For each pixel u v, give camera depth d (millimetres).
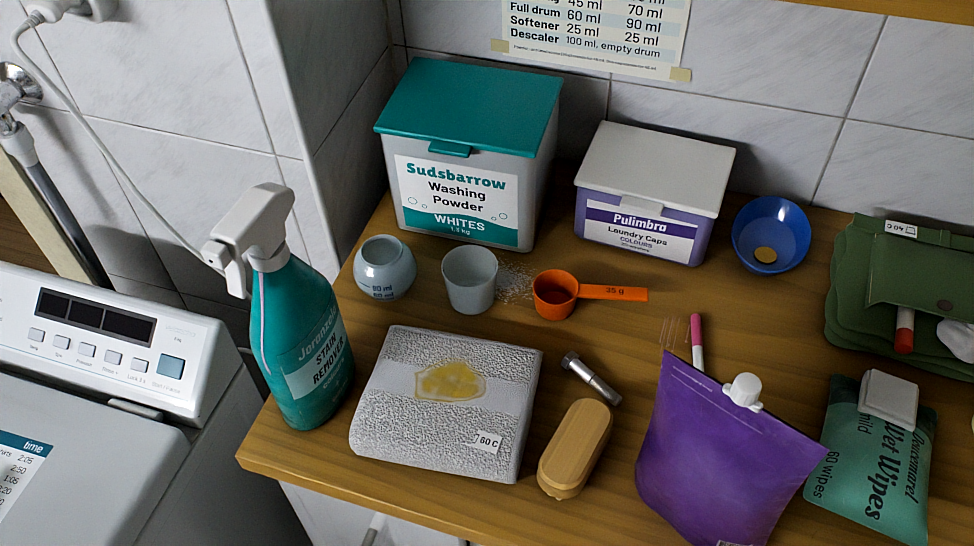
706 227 824
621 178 840
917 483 659
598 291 823
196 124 845
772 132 874
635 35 836
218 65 765
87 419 815
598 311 847
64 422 813
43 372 872
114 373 848
